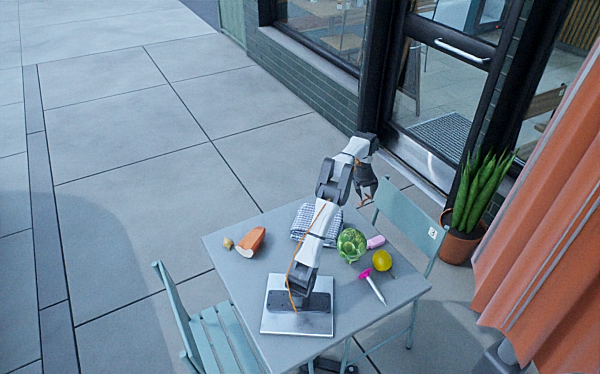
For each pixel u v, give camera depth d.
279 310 1.179
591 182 0.367
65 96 3.830
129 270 2.215
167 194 2.726
